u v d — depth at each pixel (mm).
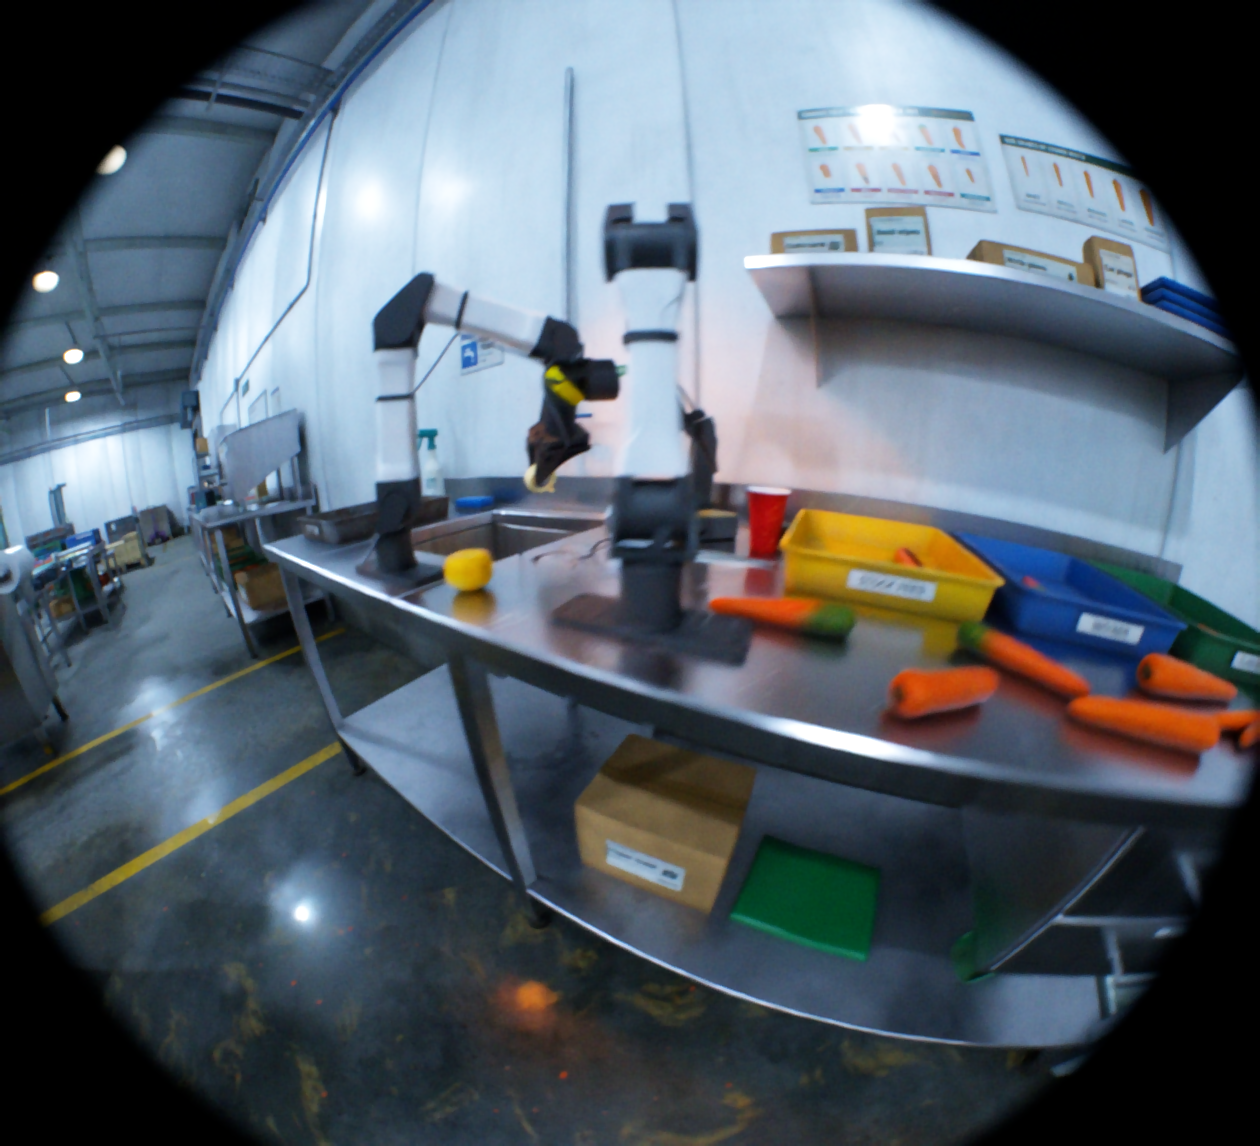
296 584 961
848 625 351
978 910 275
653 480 363
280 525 2910
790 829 804
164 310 3629
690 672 318
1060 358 411
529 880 688
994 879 276
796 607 378
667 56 490
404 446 513
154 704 1313
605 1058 464
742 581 528
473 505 1179
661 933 593
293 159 1382
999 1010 263
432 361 1265
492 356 1117
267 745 1254
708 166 620
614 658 342
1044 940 160
